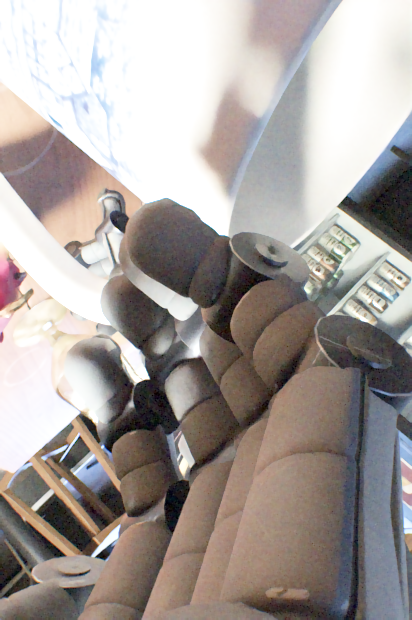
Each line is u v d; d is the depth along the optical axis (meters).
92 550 2.129
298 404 0.051
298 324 0.062
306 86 0.258
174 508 0.101
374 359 0.057
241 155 0.135
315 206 0.252
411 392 0.055
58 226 0.467
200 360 0.104
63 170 0.421
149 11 0.135
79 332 0.647
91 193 0.471
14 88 0.207
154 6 0.134
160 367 0.109
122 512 4.407
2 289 0.330
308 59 0.255
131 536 0.097
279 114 0.265
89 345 0.115
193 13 0.129
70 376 0.114
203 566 0.060
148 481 0.105
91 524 2.180
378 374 0.056
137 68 0.143
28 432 0.740
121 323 0.108
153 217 0.072
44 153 0.392
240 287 0.069
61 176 0.425
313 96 0.258
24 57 0.176
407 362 0.060
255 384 0.082
